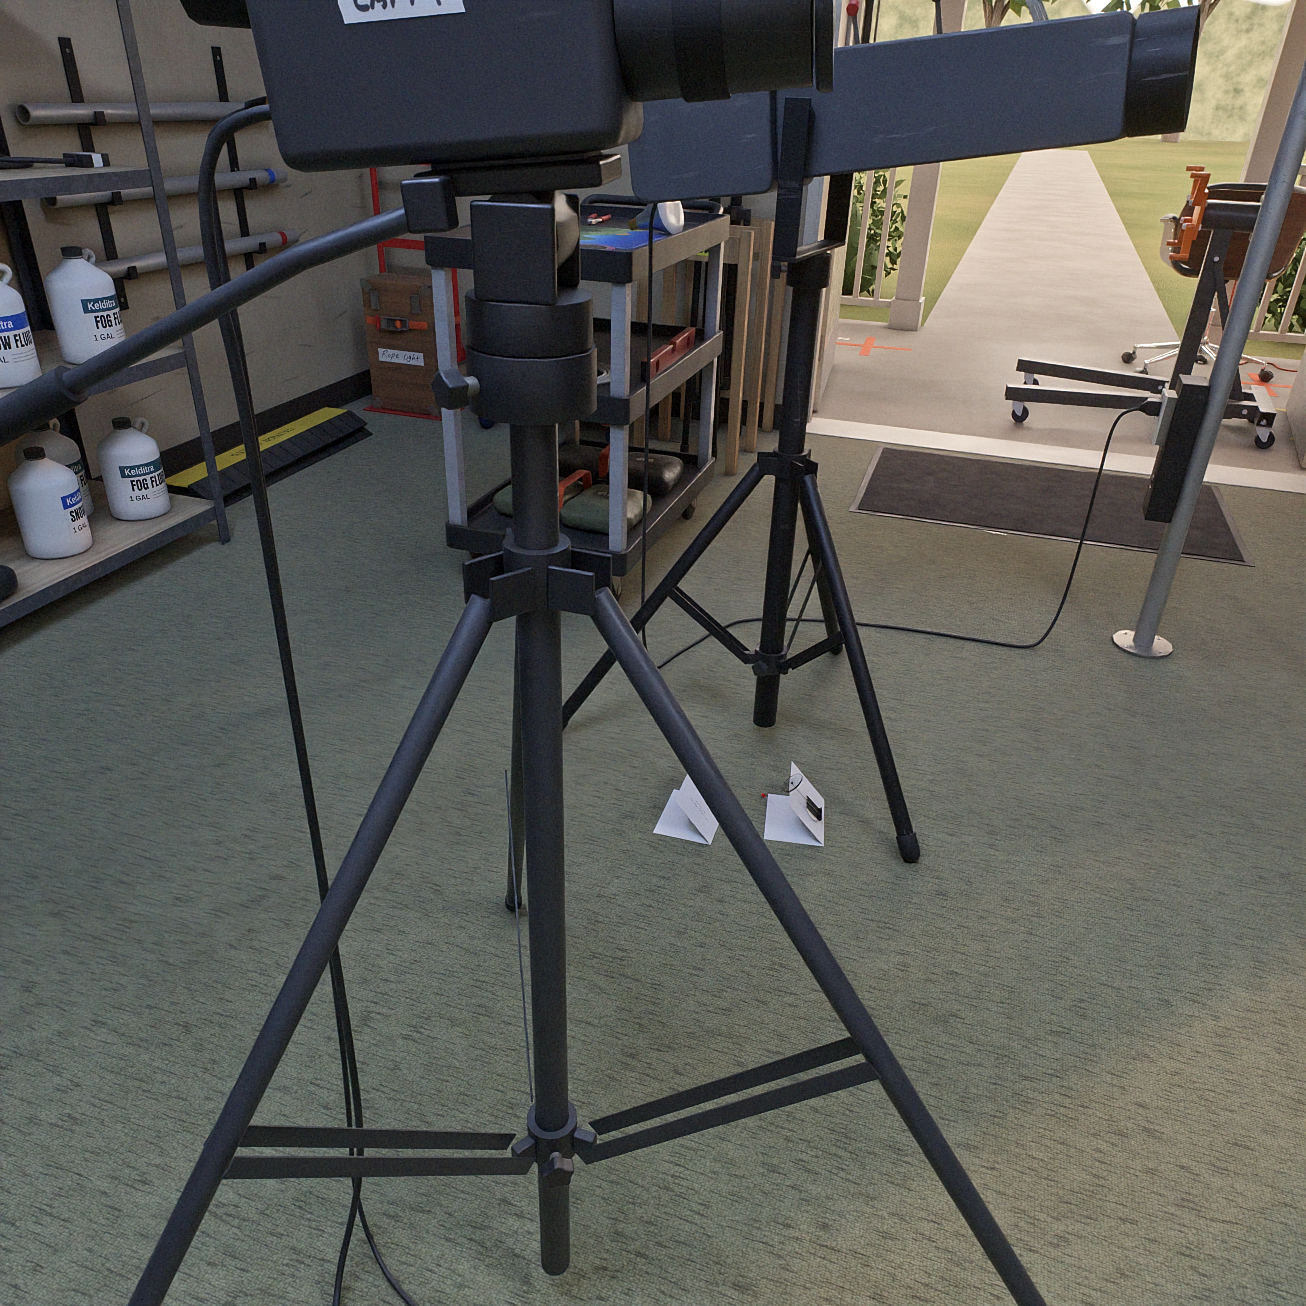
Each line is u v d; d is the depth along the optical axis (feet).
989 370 16.841
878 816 6.451
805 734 7.241
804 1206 4.199
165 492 9.347
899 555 10.069
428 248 7.618
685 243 8.266
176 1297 3.827
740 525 10.633
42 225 9.290
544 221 1.927
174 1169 4.264
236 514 10.482
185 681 7.619
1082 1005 5.167
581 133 1.822
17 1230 4.030
